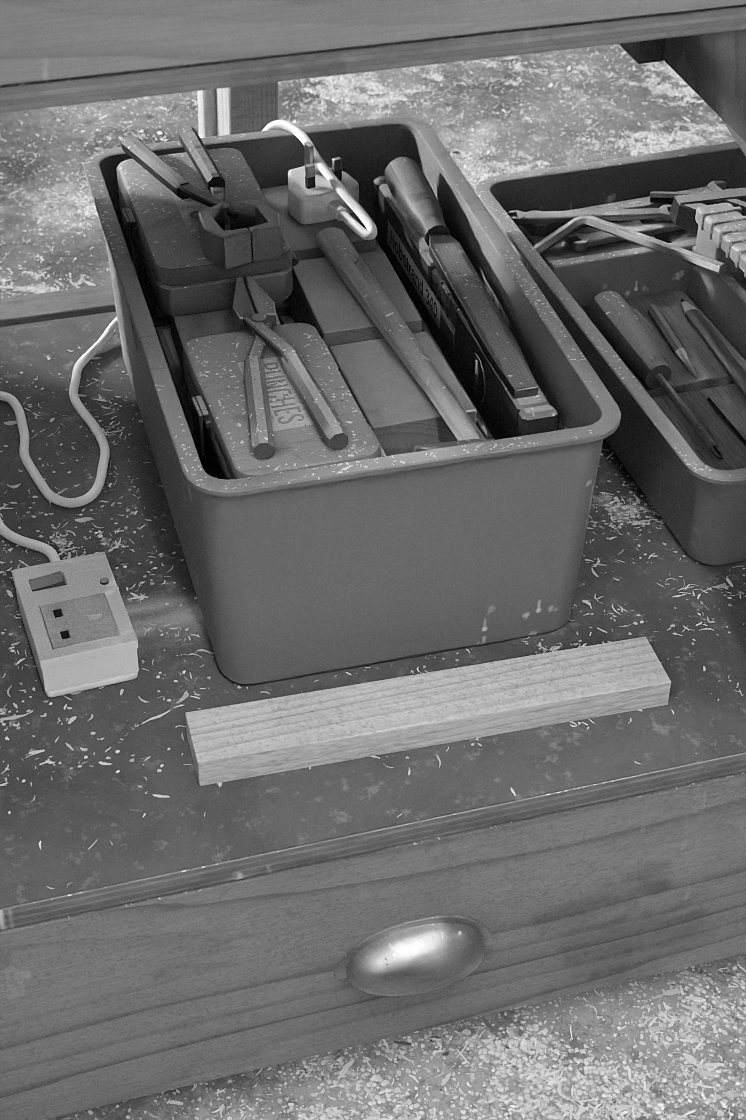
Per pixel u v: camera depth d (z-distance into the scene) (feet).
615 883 3.871
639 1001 4.203
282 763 3.647
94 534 4.255
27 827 3.538
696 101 7.943
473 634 3.922
